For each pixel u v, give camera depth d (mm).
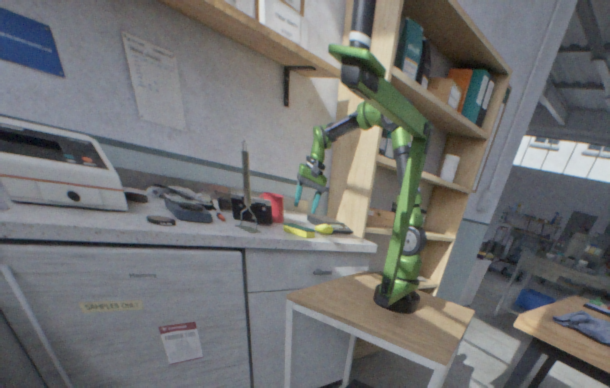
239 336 1087
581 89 6065
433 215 2240
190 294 890
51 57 830
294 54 1022
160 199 1041
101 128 964
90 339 779
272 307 1140
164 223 793
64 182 701
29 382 756
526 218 8460
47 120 885
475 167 1929
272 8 958
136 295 797
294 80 1252
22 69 812
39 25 792
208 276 897
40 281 658
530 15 1942
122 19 879
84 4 823
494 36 1836
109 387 875
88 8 831
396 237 699
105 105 944
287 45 979
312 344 1410
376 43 1181
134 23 897
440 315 1041
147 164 1083
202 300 924
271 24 977
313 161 944
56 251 650
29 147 668
